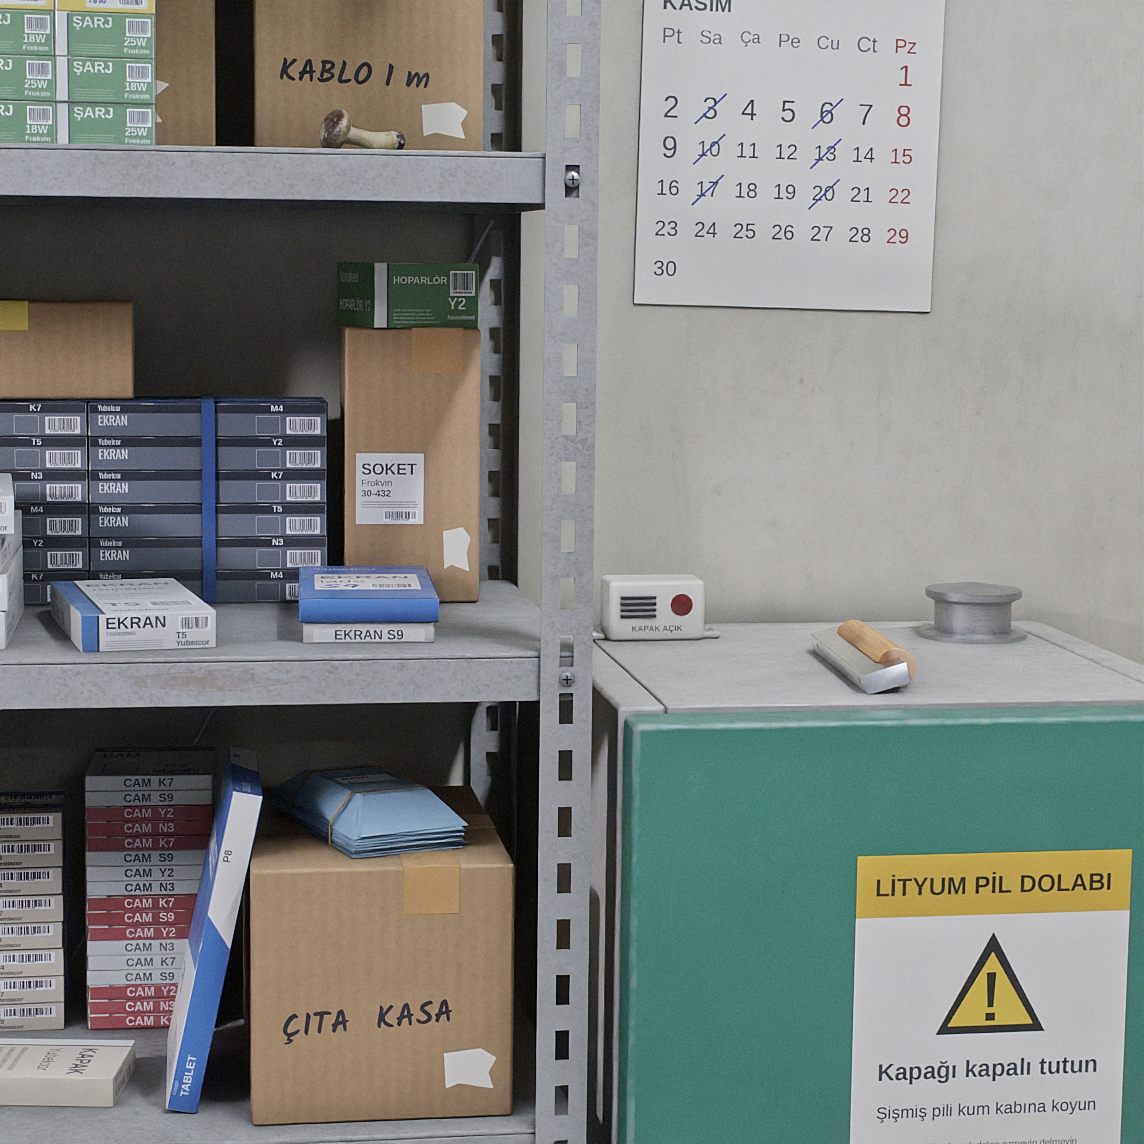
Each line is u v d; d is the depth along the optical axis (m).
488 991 1.770
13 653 1.687
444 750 2.133
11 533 1.699
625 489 2.130
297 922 1.742
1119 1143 1.790
